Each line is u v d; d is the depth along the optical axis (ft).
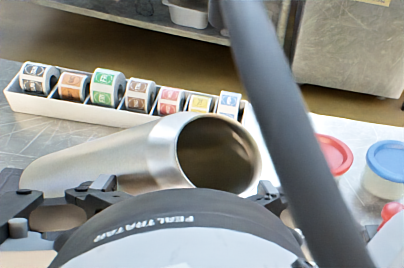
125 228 0.385
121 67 6.836
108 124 2.058
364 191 2.147
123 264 0.312
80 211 0.705
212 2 0.337
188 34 6.513
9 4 7.195
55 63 6.569
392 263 0.378
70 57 6.725
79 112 2.003
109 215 0.443
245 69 0.175
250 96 0.170
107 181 0.791
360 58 6.795
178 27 6.492
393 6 6.163
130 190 0.855
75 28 7.192
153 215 0.407
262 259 0.343
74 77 2.014
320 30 6.427
